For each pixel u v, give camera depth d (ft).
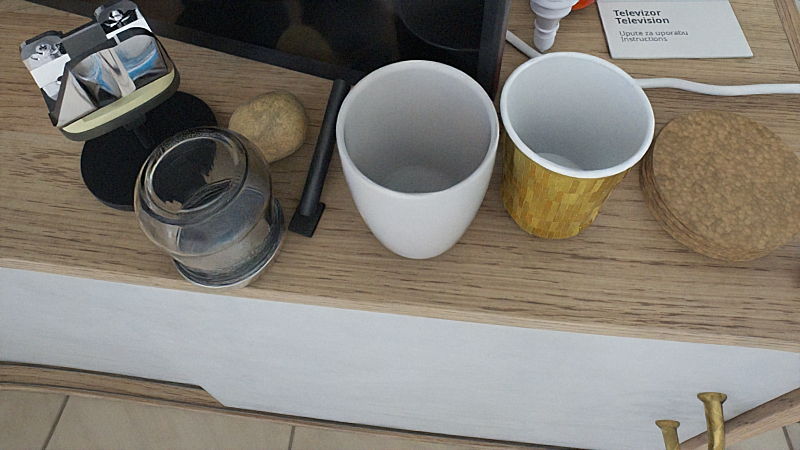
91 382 2.432
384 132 1.194
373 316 1.295
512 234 1.227
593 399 1.654
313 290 1.163
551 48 1.536
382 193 0.930
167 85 1.190
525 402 1.757
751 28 1.566
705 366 1.333
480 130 1.095
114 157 1.326
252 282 1.175
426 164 1.282
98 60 1.013
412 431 2.311
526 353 1.382
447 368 1.552
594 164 1.249
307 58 1.241
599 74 1.127
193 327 1.524
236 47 1.295
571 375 1.487
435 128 1.208
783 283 1.151
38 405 2.846
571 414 1.823
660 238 1.215
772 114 1.397
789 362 1.253
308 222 1.237
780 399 1.452
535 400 1.726
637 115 1.078
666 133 1.295
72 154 1.363
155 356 2.104
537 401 1.733
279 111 1.244
